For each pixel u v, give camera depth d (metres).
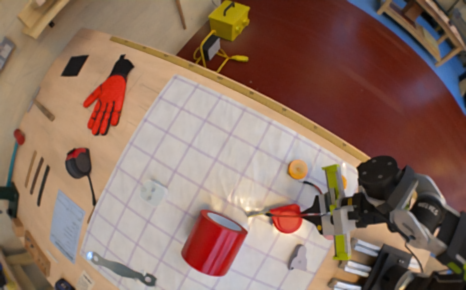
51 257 0.347
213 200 0.413
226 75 1.419
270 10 1.606
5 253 0.304
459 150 1.426
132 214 0.399
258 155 0.438
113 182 0.411
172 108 0.454
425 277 0.206
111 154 0.426
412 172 0.179
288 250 0.396
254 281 0.378
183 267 0.379
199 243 0.297
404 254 0.360
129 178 0.415
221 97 0.464
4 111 0.319
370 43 1.605
